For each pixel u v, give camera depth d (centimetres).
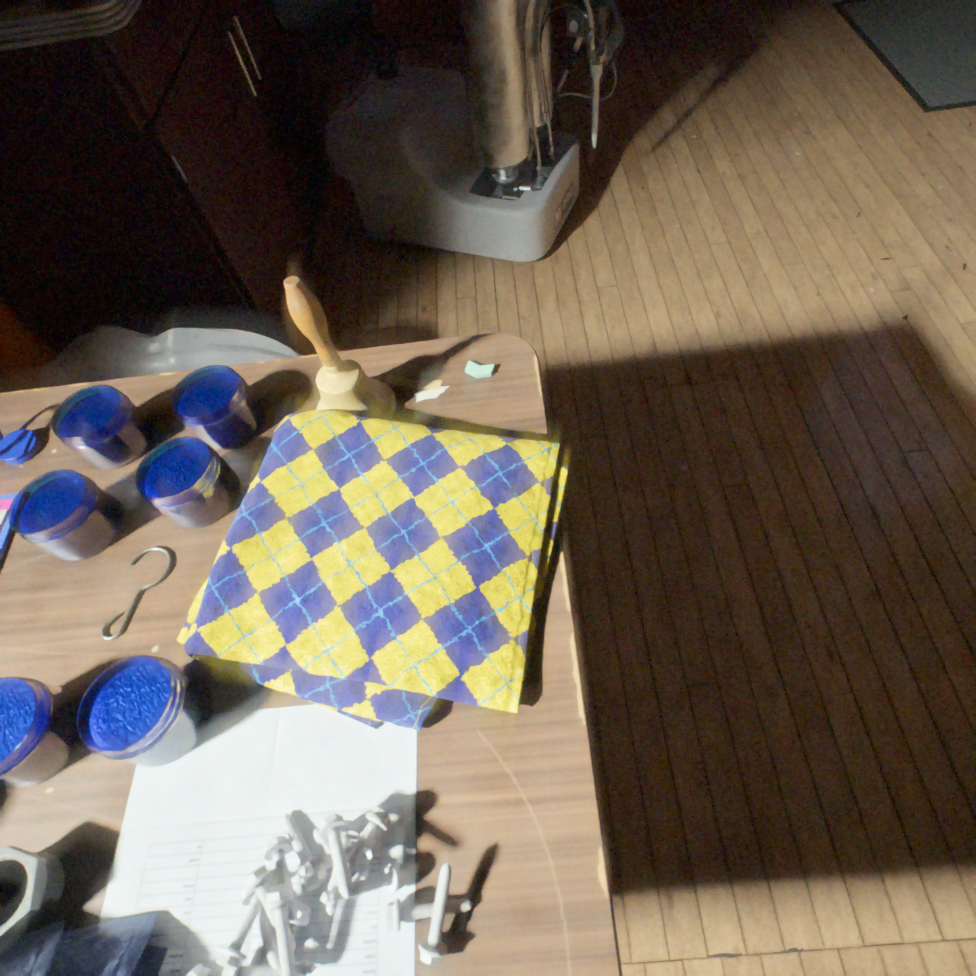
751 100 218.9
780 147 201.9
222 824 41.8
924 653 112.9
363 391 56.7
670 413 148.1
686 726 110.3
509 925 37.2
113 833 42.2
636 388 153.4
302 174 188.3
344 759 43.2
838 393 146.3
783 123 209.2
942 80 212.6
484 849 39.5
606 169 205.2
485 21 133.5
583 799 40.4
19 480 60.3
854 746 105.9
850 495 131.6
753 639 117.4
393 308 178.6
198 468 53.5
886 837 98.5
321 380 55.7
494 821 40.3
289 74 186.7
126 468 59.7
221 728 45.2
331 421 54.6
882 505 129.6
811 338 156.4
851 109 209.6
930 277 163.6
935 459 134.2
